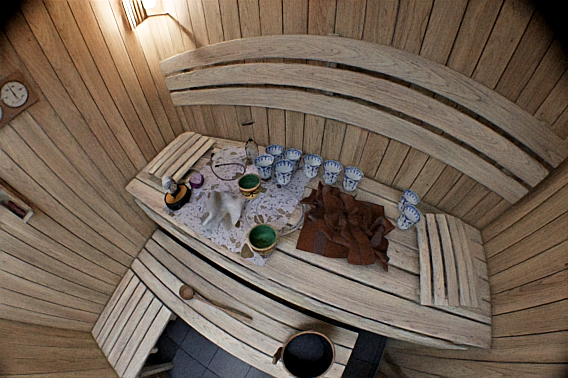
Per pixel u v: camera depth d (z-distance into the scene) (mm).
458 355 379
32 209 312
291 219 635
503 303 292
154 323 770
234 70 561
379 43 319
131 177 832
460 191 512
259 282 677
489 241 465
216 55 518
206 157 888
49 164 357
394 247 549
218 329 785
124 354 622
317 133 713
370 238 546
